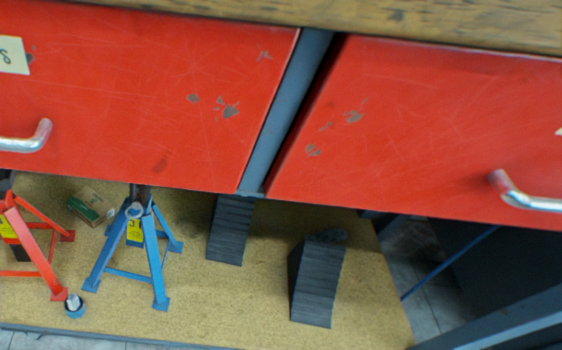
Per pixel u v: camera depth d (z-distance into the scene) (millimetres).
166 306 759
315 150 278
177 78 239
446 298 1083
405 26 186
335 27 190
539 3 172
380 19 184
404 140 263
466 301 1081
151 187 973
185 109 258
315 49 224
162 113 263
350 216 957
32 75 247
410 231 1051
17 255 749
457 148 264
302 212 954
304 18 187
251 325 751
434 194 306
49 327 743
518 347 613
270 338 736
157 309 756
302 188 315
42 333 859
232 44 217
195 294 786
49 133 278
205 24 209
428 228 1032
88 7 207
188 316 753
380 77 225
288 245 884
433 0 175
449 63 214
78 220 888
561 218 316
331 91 236
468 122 245
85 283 779
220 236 844
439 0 175
